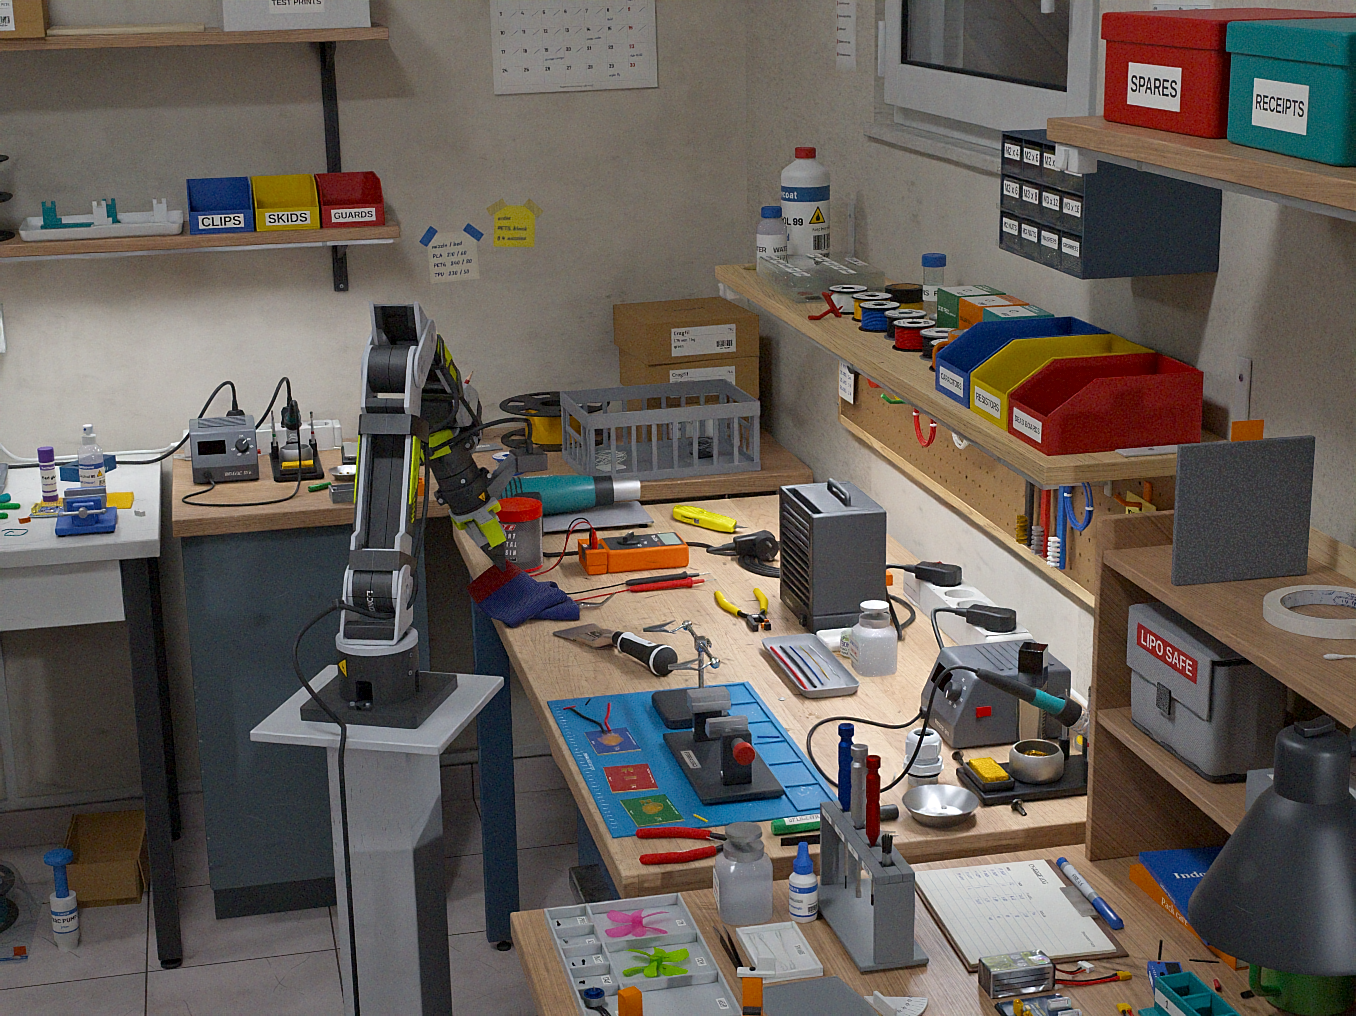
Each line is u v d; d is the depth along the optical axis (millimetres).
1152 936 1899
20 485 3541
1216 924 1203
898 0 3012
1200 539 1850
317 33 3443
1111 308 2375
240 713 3447
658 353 3672
